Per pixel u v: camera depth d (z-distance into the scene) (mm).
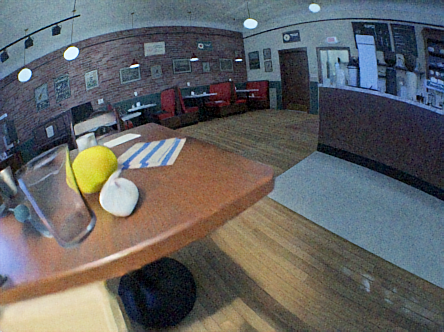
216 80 5503
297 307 476
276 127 3272
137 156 331
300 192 1298
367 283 421
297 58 4254
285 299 536
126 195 154
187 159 297
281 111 5110
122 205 148
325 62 4122
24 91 1666
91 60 2896
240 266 771
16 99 1513
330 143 1802
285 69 4798
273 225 1022
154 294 557
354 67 1250
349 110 1443
